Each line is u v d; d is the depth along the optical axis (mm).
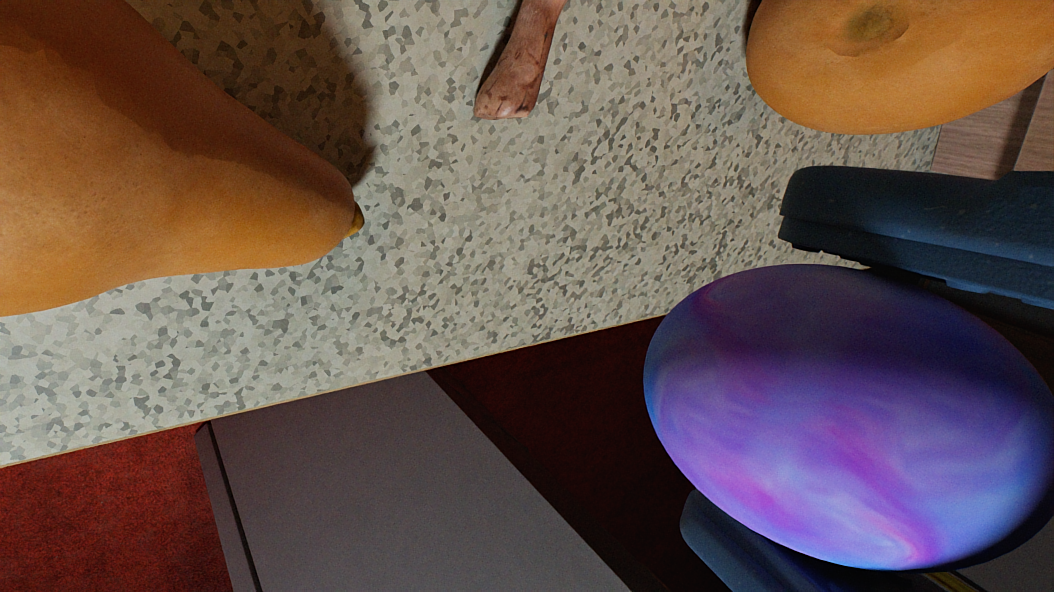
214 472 998
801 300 61
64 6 73
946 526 51
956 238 53
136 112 78
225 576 1316
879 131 164
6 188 67
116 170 76
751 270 71
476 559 614
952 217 54
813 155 232
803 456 56
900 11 145
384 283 181
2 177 67
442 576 628
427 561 649
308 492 828
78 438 165
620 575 541
